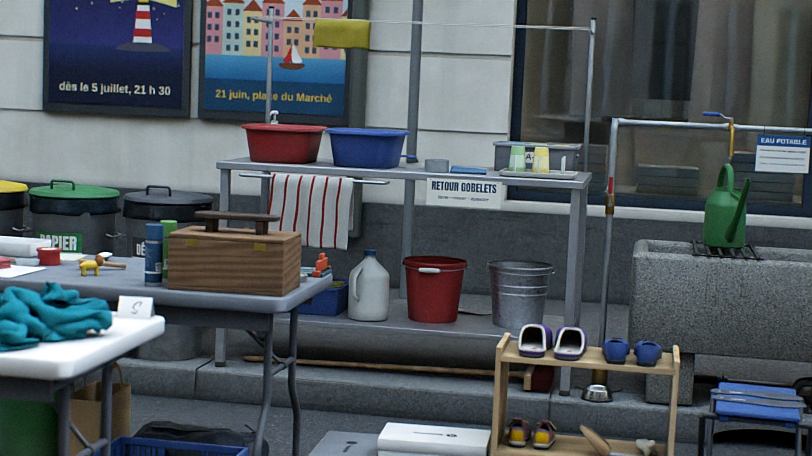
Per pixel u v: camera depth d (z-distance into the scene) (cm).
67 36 819.6
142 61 812.5
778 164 550.7
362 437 413.6
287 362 416.4
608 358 369.6
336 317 566.7
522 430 380.6
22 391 292.4
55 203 566.5
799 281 511.6
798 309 512.6
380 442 382.7
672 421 366.7
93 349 298.8
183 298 383.1
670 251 564.6
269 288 381.3
